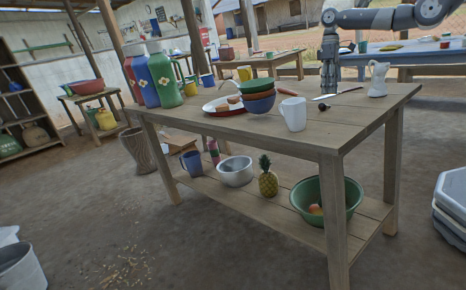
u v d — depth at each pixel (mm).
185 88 1756
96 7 8523
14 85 3752
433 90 3515
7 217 2478
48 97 5171
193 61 2460
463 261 1305
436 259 1338
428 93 3448
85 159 3478
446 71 2901
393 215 1446
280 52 3439
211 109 1378
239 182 1797
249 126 1070
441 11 835
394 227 1492
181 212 2069
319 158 909
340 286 1146
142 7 9050
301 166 2366
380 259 1394
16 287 1456
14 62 3734
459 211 1248
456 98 3129
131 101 6218
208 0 7023
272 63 3189
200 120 1257
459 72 2828
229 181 1797
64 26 10147
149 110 1620
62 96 4136
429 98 3276
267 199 1642
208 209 2043
